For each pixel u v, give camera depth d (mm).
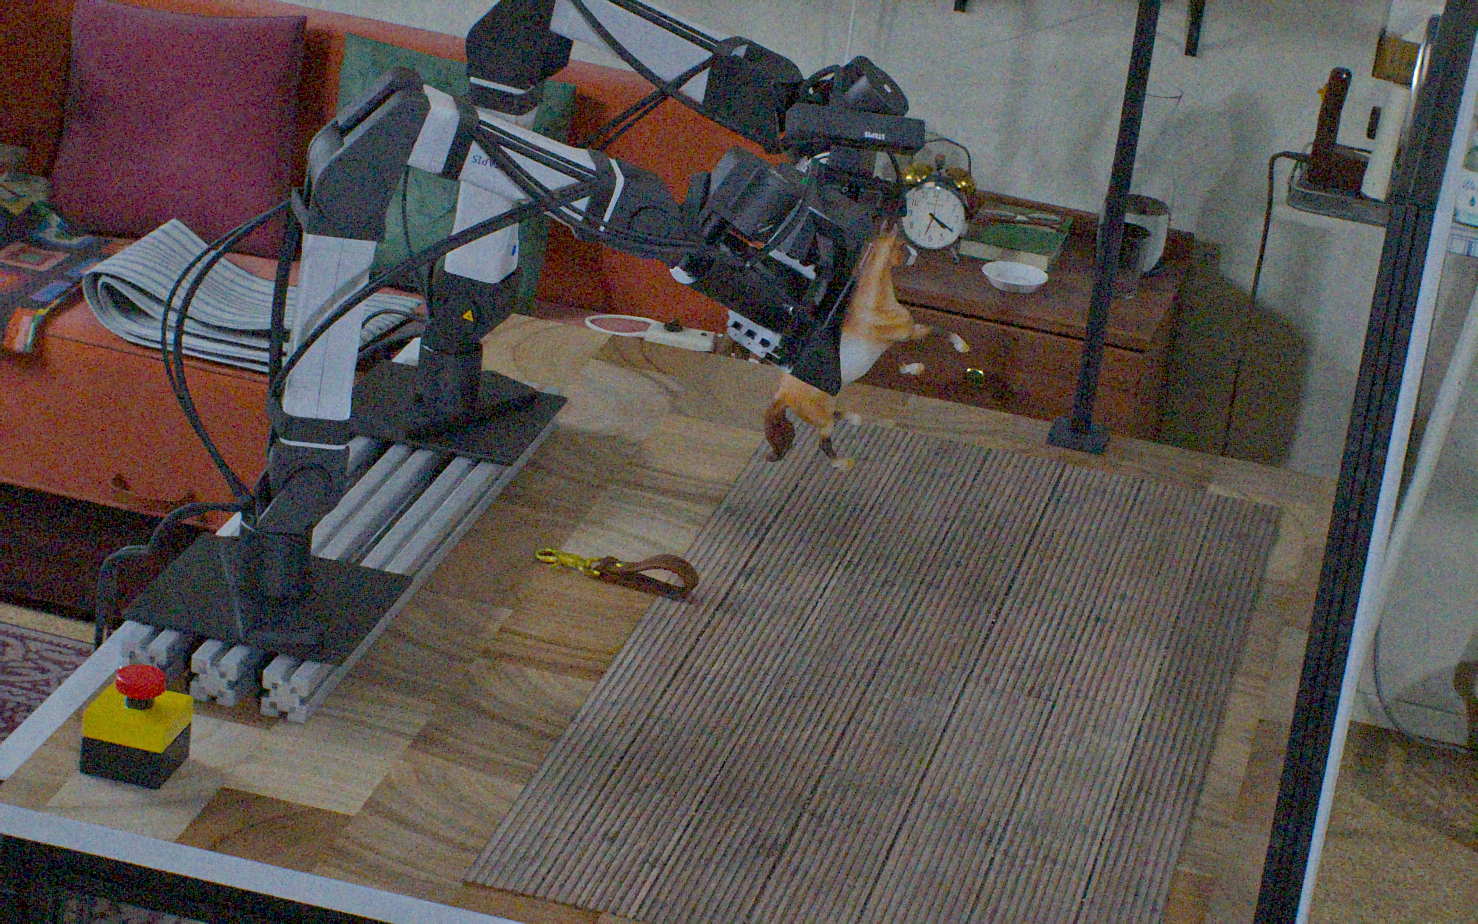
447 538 3550
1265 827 3243
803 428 3977
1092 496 3902
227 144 5438
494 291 3678
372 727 3201
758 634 3475
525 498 3708
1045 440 4040
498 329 4141
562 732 3235
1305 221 5348
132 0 5533
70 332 5125
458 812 3078
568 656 3382
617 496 3743
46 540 5262
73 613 5335
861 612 3552
